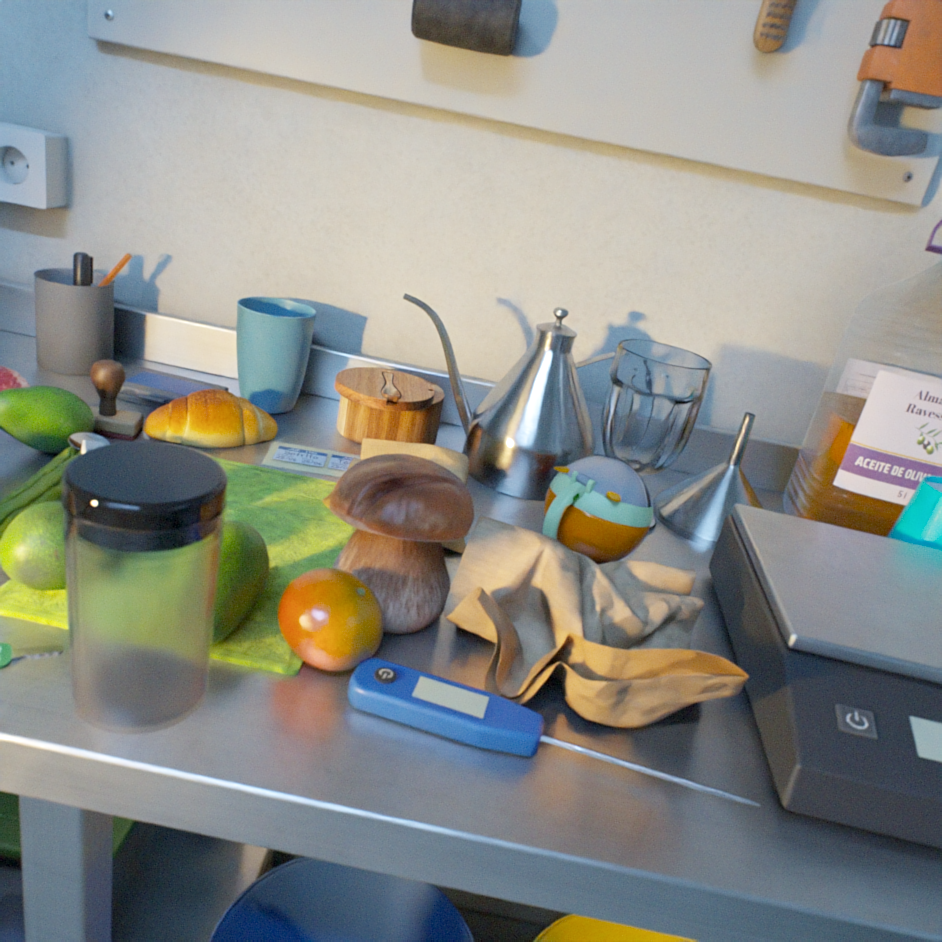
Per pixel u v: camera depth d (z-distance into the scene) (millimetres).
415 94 833
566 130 833
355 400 805
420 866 419
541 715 481
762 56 792
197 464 422
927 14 724
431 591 550
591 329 927
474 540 551
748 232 872
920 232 856
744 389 937
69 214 931
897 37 733
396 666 496
